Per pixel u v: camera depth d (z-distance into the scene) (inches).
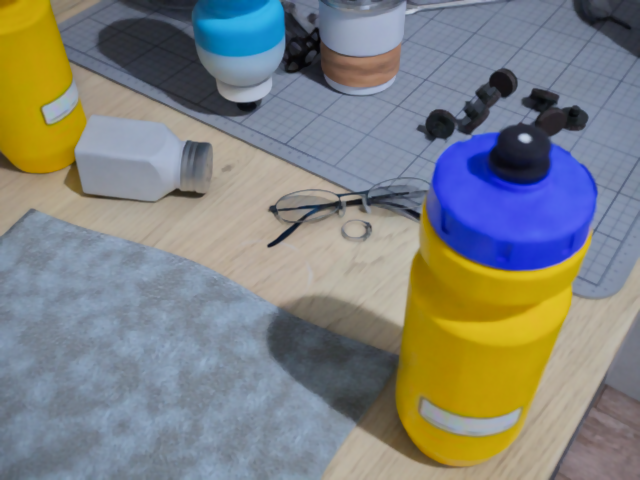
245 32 21.08
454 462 15.19
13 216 21.28
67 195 21.90
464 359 12.29
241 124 24.09
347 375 17.07
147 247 20.02
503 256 10.53
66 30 28.48
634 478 52.84
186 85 25.72
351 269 19.68
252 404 16.58
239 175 22.46
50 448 15.89
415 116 24.30
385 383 17.05
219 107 24.77
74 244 20.14
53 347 17.79
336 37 23.53
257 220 21.06
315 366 17.26
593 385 17.05
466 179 10.98
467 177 11.01
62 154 22.15
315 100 25.00
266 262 19.89
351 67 24.14
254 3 20.81
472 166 11.17
